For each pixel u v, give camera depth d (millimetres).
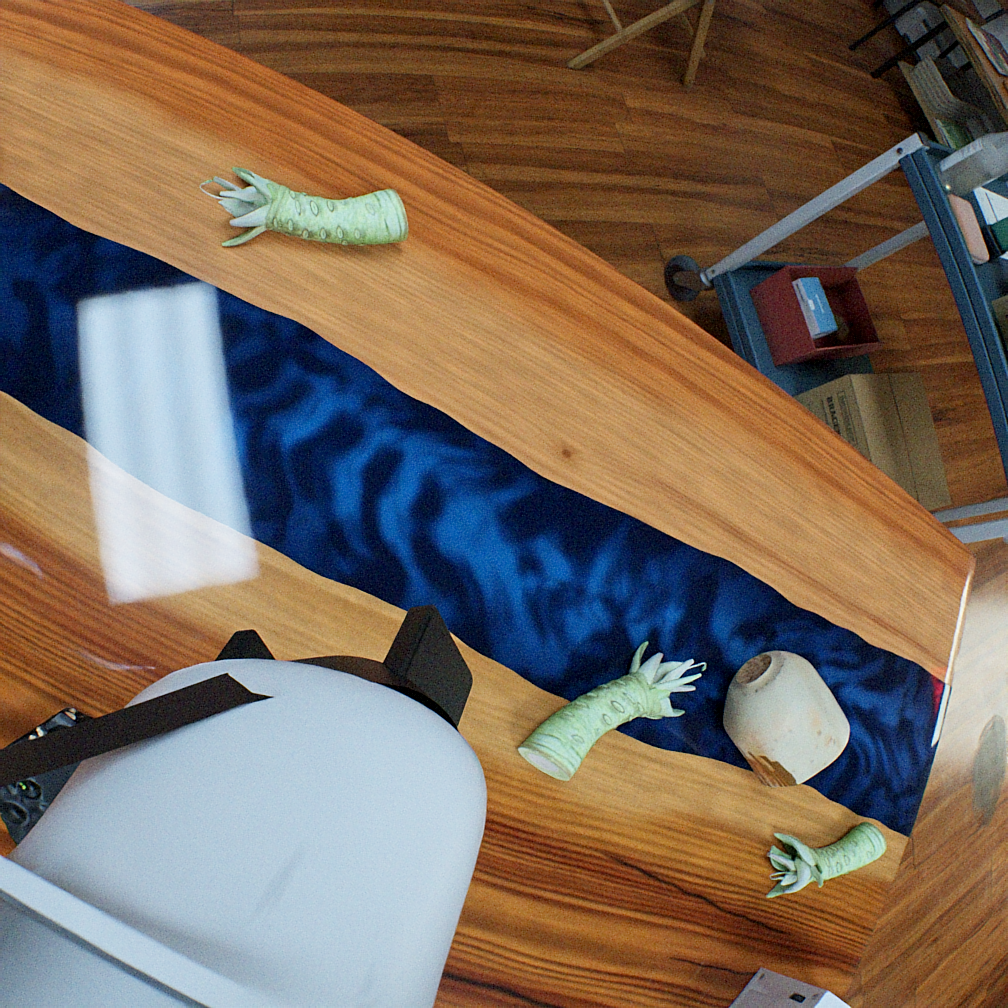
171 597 344
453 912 84
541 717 407
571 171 1456
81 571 329
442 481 410
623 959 396
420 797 88
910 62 2326
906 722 523
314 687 97
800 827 464
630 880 408
